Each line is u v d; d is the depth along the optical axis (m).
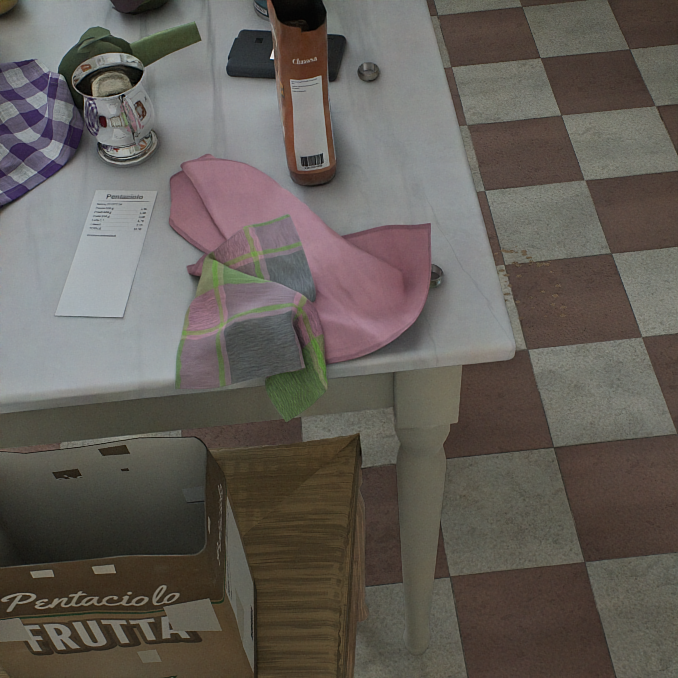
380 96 0.991
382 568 1.498
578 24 2.309
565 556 1.494
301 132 0.861
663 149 2.033
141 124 0.917
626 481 1.567
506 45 2.275
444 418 0.926
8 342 0.820
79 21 1.099
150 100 0.932
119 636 0.789
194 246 0.877
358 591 1.263
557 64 2.222
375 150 0.942
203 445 0.761
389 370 0.801
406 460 1.008
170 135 0.971
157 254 0.873
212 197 0.887
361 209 0.894
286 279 0.827
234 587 0.827
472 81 2.201
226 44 1.058
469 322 0.808
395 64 1.022
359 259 0.824
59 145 0.956
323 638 0.964
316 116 0.851
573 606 1.446
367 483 1.589
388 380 0.892
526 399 1.673
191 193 0.913
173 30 0.973
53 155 0.956
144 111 0.916
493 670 1.394
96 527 0.869
